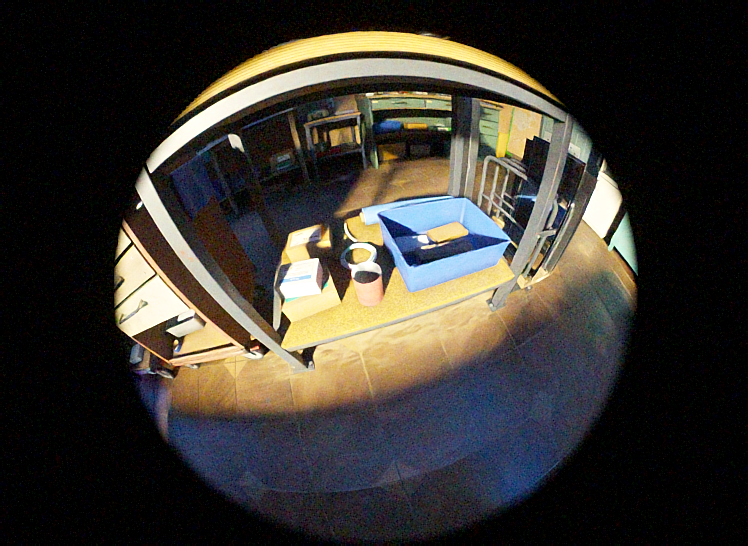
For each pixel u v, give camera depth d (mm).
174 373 641
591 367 493
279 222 1352
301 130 1624
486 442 467
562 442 355
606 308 637
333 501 381
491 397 566
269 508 325
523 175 506
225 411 580
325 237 693
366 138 1703
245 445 497
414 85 431
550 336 649
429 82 372
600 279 761
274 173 1497
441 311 804
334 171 1857
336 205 1379
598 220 956
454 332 742
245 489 363
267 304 908
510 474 357
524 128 1587
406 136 1979
